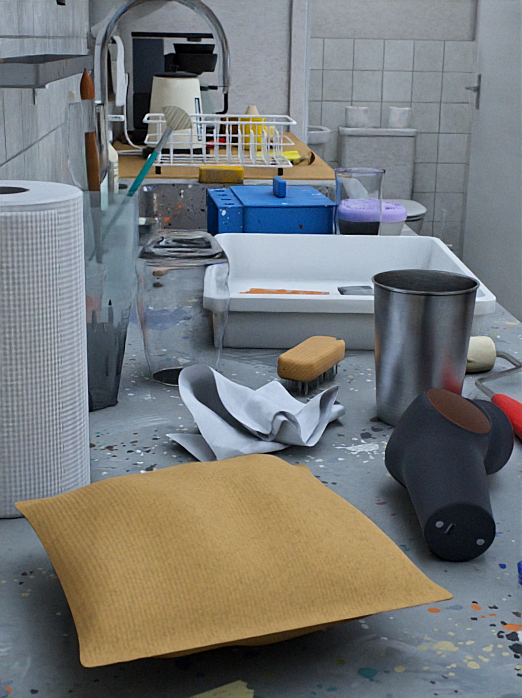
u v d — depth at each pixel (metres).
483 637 0.586
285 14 3.741
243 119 3.119
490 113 4.687
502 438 0.772
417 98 5.540
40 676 0.543
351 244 1.443
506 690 0.539
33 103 1.619
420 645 0.577
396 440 0.749
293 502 0.569
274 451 0.846
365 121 5.417
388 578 0.547
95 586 0.518
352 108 5.386
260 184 2.401
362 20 5.421
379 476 0.801
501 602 0.623
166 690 0.533
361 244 1.443
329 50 5.446
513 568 0.664
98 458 0.825
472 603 0.622
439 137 5.602
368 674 0.550
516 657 0.568
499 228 4.581
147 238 1.678
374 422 0.915
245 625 0.513
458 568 0.663
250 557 0.536
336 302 1.097
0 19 1.334
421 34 5.458
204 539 0.534
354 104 5.528
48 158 1.793
